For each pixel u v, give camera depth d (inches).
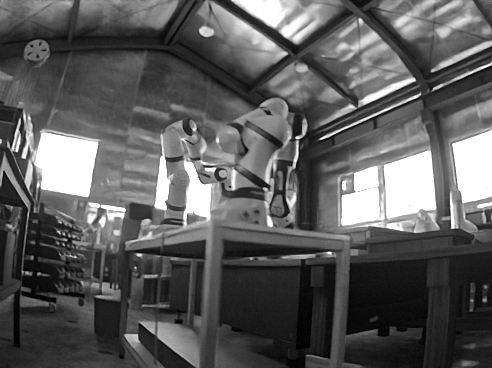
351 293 115.23
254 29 371.93
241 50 424.02
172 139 70.26
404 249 52.45
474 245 31.56
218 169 83.43
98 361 59.00
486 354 57.88
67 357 56.78
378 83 388.49
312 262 54.60
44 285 106.25
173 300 101.63
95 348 68.82
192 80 452.48
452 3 246.15
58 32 348.32
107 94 389.76
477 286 96.10
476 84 260.74
